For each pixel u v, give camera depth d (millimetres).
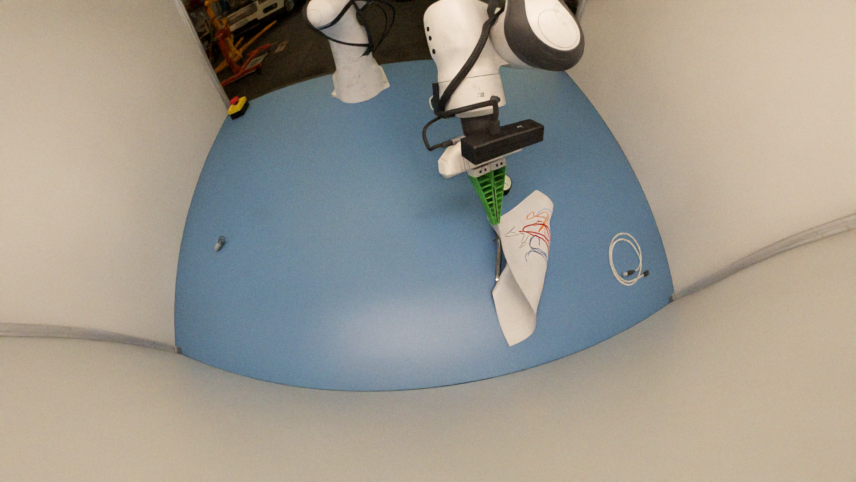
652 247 493
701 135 277
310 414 209
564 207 541
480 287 469
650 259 480
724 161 220
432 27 255
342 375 397
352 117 664
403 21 2560
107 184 176
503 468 84
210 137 650
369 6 3103
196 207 553
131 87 185
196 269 469
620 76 521
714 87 182
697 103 254
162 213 410
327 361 407
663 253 484
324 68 2030
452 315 448
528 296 403
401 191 556
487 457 104
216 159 633
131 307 228
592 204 545
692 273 363
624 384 138
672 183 432
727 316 96
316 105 700
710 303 173
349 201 547
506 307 448
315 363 403
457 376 400
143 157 299
